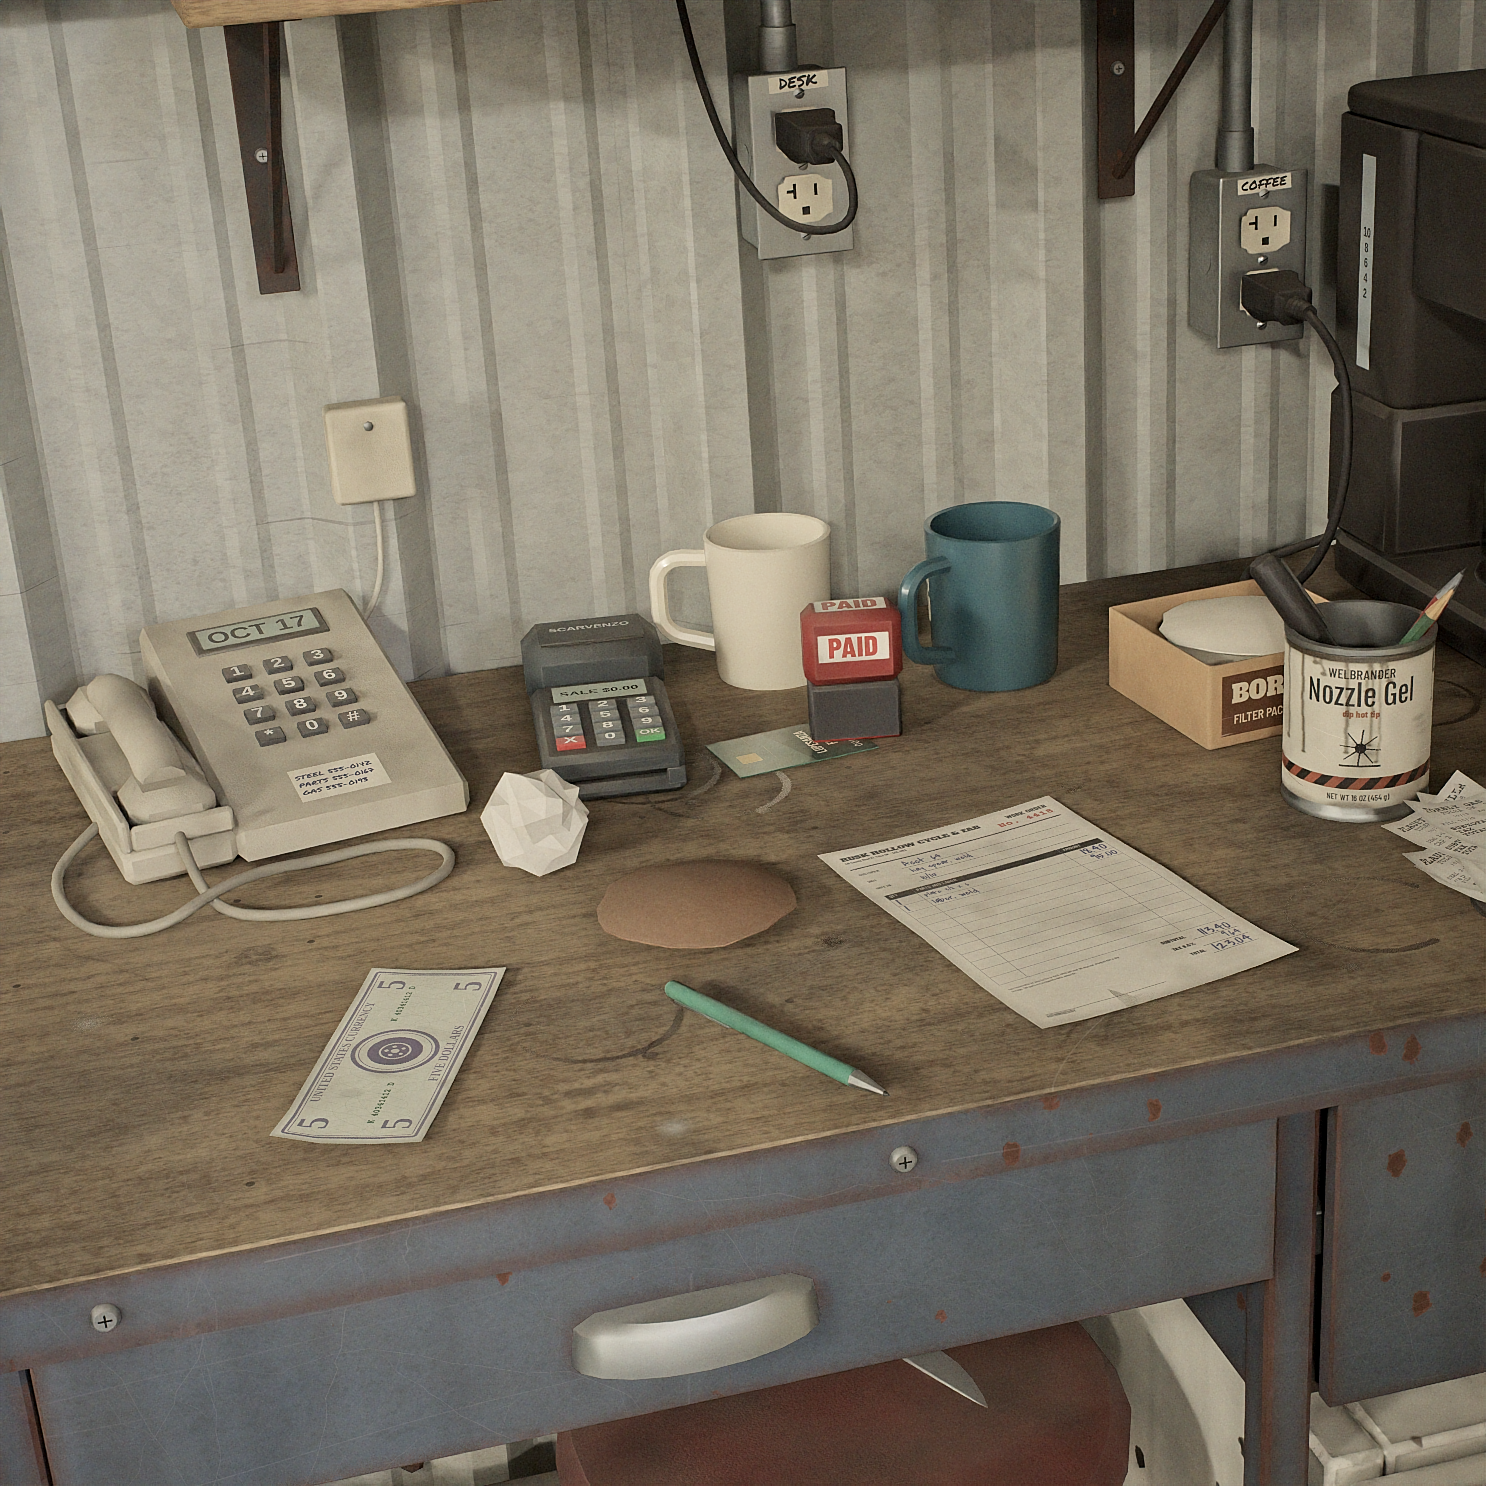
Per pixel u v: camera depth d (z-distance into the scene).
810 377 1.613
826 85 1.464
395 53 1.475
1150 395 1.677
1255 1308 1.174
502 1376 1.051
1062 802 1.338
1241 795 1.332
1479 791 1.242
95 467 1.515
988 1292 1.101
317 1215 1.008
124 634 1.556
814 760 1.410
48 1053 1.149
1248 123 1.576
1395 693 1.265
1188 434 1.697
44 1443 1.027
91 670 1.561
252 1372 1.019
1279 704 1.395
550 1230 1.021
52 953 1.245
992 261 1.617
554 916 1.248
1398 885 1.222
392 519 1.547
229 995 1.191
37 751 1.500
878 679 1.421
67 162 1.448
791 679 1.516
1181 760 1.380
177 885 1.310
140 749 1.330
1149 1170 1.099
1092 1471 1.294
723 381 1.569
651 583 1.531
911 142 1.576
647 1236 1.034
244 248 1.493
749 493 1.601
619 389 1.584
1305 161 1.648
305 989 1.192
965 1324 1.104
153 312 1.493
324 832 1.338
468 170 1.509
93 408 1.502
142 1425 1.015
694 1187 1.031
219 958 1.228
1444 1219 1.153
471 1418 1.054
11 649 1.515
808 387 1.616
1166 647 1.412
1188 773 1.363
